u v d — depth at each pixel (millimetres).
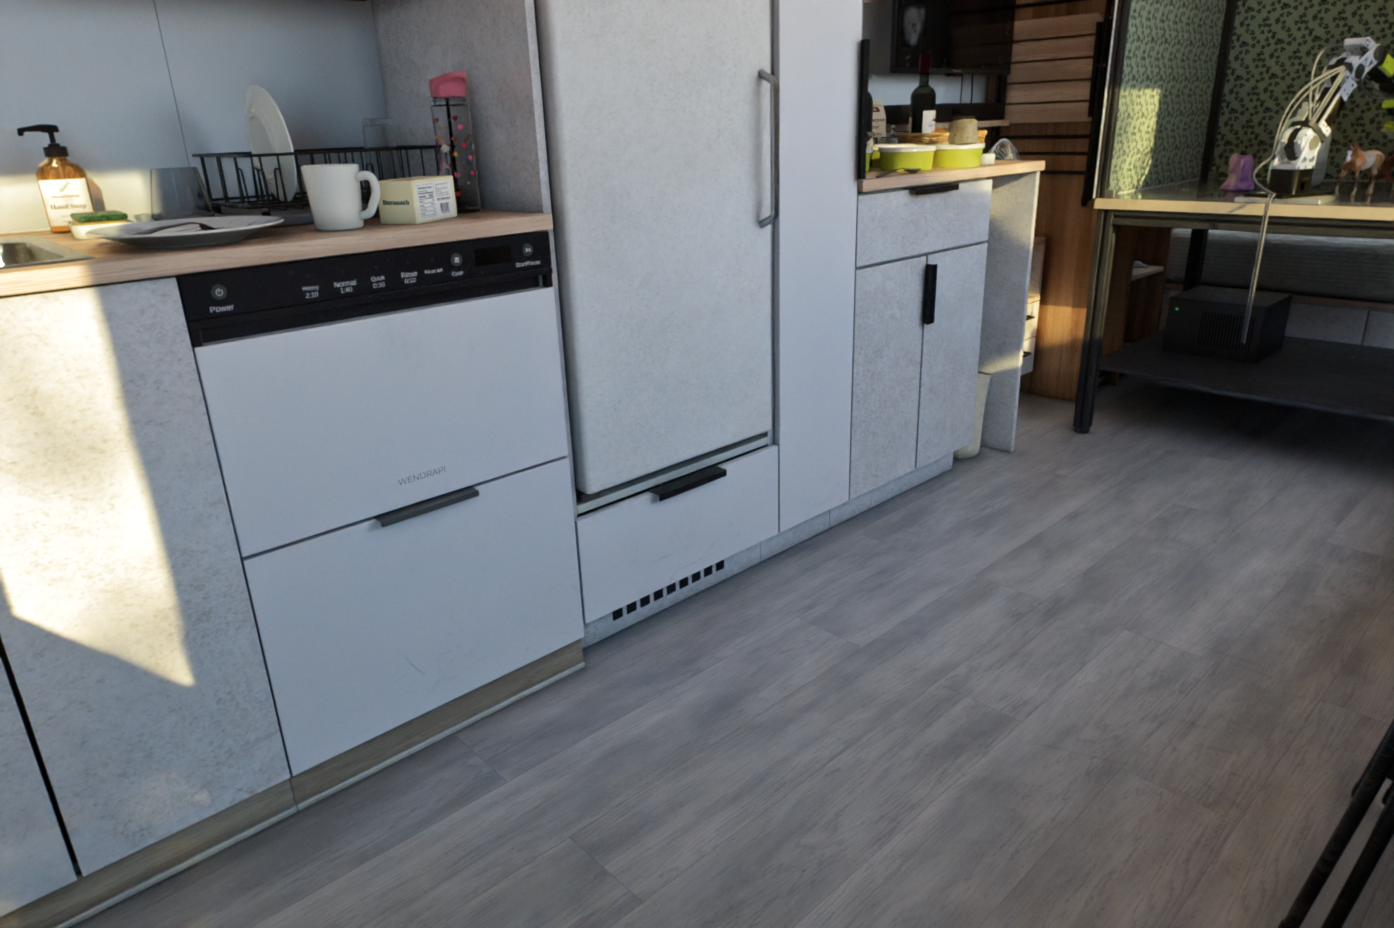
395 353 1442
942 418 2653
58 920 1303
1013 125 3403
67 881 1286
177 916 1324
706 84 1742
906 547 2377
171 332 1216
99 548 1217
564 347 1704
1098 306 3005
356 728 1550
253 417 1315
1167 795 1490
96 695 1256
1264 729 1639
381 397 1443
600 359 1719
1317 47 3172
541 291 1603
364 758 1591
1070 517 2518
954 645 1931
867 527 2500
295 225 1518
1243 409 3357
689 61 1701
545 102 1552
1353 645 1882
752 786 1543
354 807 1526
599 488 1793
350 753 1569
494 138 1643
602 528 1833
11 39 1476
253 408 1312
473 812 1506
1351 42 2563
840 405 2293
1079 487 2716
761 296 1986
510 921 1296
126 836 1328
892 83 3050
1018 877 1341
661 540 1959
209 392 1266
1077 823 1438
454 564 1609
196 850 1420
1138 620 2001
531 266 1577
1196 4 3124
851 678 1830
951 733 1657
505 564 1687
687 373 1885
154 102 1630
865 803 1496
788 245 2020
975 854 1385
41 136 1531
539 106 1538
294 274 1308
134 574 1254
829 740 1650
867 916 1284
